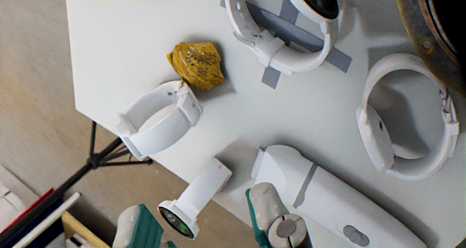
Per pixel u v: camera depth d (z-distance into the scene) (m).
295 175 0.235
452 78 0.086
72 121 2.212
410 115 0.151
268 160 0.252
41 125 2.556
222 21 0.235
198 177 0.292
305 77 0.208
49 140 2.608
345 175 0.221
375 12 0.138
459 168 0.127
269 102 0.246
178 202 0.299
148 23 0.291
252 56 0.234
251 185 0.312
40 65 2.082
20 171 3.484
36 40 1.948
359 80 0.173
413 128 0.152
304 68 0.182
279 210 0.122
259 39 0.205
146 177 1.987
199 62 0.260
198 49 0.256
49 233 3.133
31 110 2.527
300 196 0.237
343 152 0.213
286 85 0.225
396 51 0.139
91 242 2.658
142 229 0.153
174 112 0.265
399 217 0.190
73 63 0.407
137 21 0.299
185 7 0.252
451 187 0.138
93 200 2.676
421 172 0.141
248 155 0.295
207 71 0.262
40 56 2.022
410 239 0.174
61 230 3.196
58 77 2.024
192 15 0.252
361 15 0.147
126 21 0.308
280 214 0.120
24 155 3.151
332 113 0.205
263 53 0.201
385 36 0.141
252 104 0.261
